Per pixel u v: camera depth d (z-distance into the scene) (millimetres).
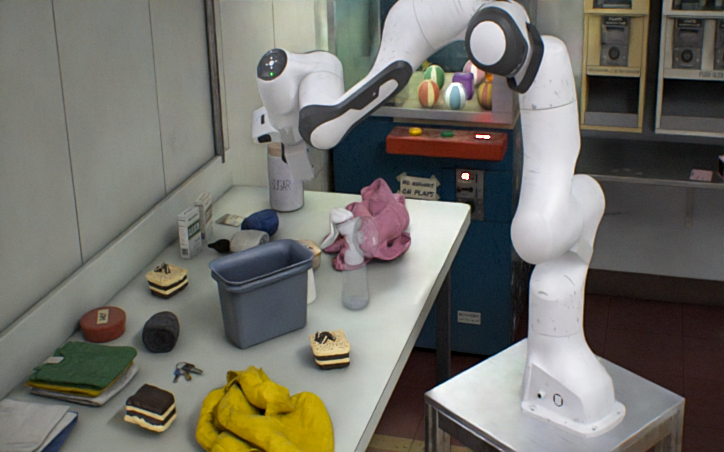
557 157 1884
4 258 1957
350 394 1919
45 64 2050
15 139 1968
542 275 1990
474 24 1833
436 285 2359
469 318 3841
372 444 3425
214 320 2207
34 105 2022
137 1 2395
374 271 2405
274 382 1775
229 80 2938
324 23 3740
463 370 3839
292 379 1975
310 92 2005
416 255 2479
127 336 2155
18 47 1960
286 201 2746
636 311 4219
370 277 2376
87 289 2215
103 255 2272
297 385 1954
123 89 2356
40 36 2028
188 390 1951
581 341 2010
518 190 3823
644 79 3788
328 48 3668
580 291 1975
